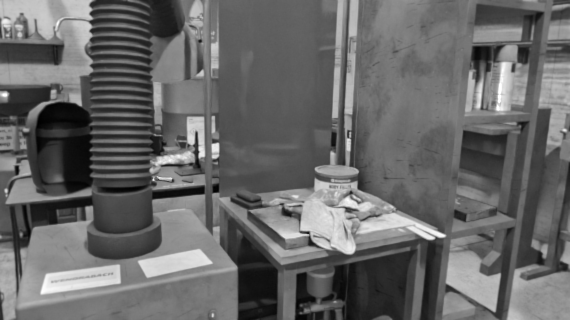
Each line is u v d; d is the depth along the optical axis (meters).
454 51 1.185
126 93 1.070
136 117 1.084
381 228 1.217
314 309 1.506
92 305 0.934
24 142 3.274
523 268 2.931
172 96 3.653
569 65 2.910
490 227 1.344
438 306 1.309
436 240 1.288
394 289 1.486
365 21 1.532
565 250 3.016
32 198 1.420
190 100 3.628
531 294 2.591
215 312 1.060
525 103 1.334
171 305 1.013
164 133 3.807
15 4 3.744
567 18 2.900
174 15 1.541
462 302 1.517
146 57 1.102
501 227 1.367
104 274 1.005
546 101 3.072
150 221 1.157
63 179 1.632
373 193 1.558
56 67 3.972
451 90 1.199
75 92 4.080
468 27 1.143
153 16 1.507
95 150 1.078
